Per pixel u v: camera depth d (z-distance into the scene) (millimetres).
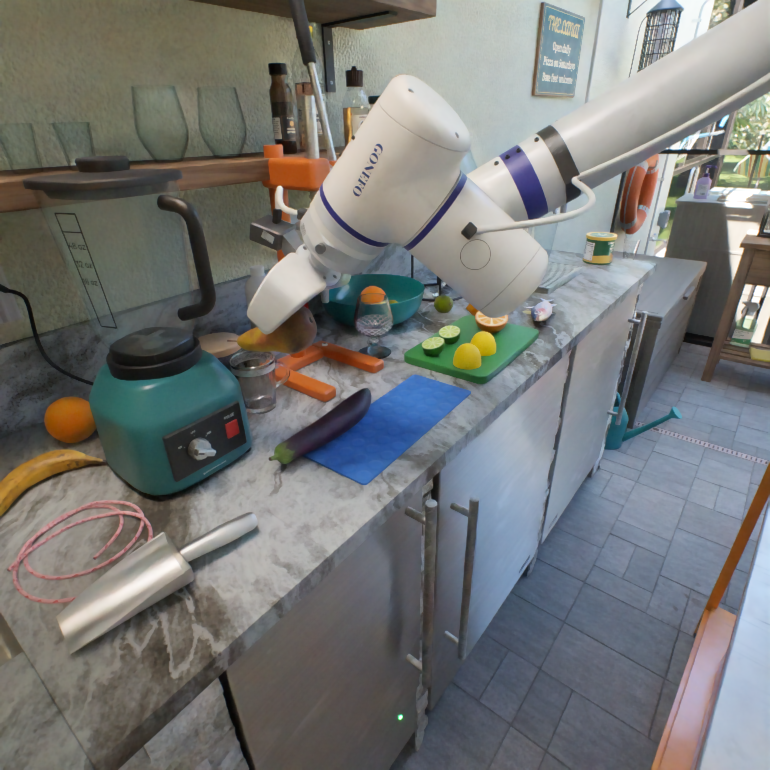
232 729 582
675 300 2306
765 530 721
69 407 772
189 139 952
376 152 462
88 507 662
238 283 1107
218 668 482
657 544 1759
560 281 1475
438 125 438
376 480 702
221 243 1071
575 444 1592
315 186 802
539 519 1490
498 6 1630
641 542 1769
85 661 473
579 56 2200
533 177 599
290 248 593
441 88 1517
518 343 1076
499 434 993
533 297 1408
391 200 485
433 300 1392
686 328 3079
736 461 2168
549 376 1152
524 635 1462
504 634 1466
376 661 831
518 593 1592
